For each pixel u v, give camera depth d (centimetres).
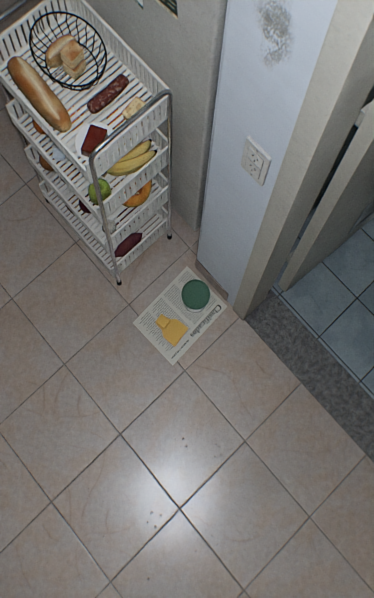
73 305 227.1
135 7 151.0
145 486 209.1
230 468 210.7
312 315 225.6
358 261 231.4
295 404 216.6
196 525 205.6
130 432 214.2
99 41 166.5
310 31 95.6
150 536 204.7
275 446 212.7
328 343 222.7
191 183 197.2
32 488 209.1
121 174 178.9
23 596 199.9
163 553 203.3
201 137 168.4
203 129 164.2
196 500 207.8
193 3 128.9
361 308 226.3
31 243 234.0
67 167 182.4
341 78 95.5
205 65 141.4
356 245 233.2
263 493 208.4
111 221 199.8
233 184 155.7
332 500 207.7
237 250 184.2
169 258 232.1
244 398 217.3
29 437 213.9
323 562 202.4
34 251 233.1
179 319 225.1
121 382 219.0
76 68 159.5
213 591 200.0
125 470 210.6
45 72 156.3
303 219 161.3
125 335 223.8
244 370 220.1
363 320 225.0
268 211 147.3
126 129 149.4
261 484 209.2
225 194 164.0
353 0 83.5
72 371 220.2
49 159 178.0
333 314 225.7
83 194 179.8
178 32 141.7
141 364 220.8
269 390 218.0
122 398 217.5
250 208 156.8
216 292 228.3
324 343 222.7
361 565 202.1
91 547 203.9
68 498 208.2
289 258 204.1
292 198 133.3
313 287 228.6
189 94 157.5
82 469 210.8
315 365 220.5
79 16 168.6
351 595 199.6
